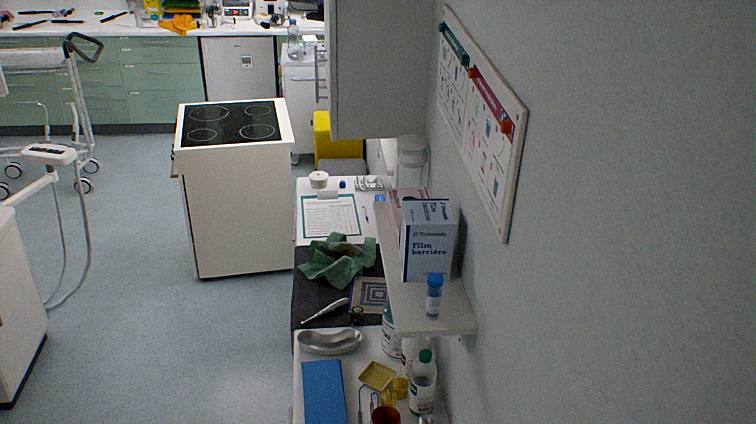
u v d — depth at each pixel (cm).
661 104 62.6
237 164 323.5
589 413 81.7
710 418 56.4
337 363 184.9
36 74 481.8
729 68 52.3
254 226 345.1
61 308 338.1
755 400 50.5
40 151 305.3
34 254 378.3
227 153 319.1
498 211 114.7
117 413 280.2
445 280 149.9
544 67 93.5
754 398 50.6
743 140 50.9
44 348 312.9
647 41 64.8
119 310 337.7
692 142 57.7
